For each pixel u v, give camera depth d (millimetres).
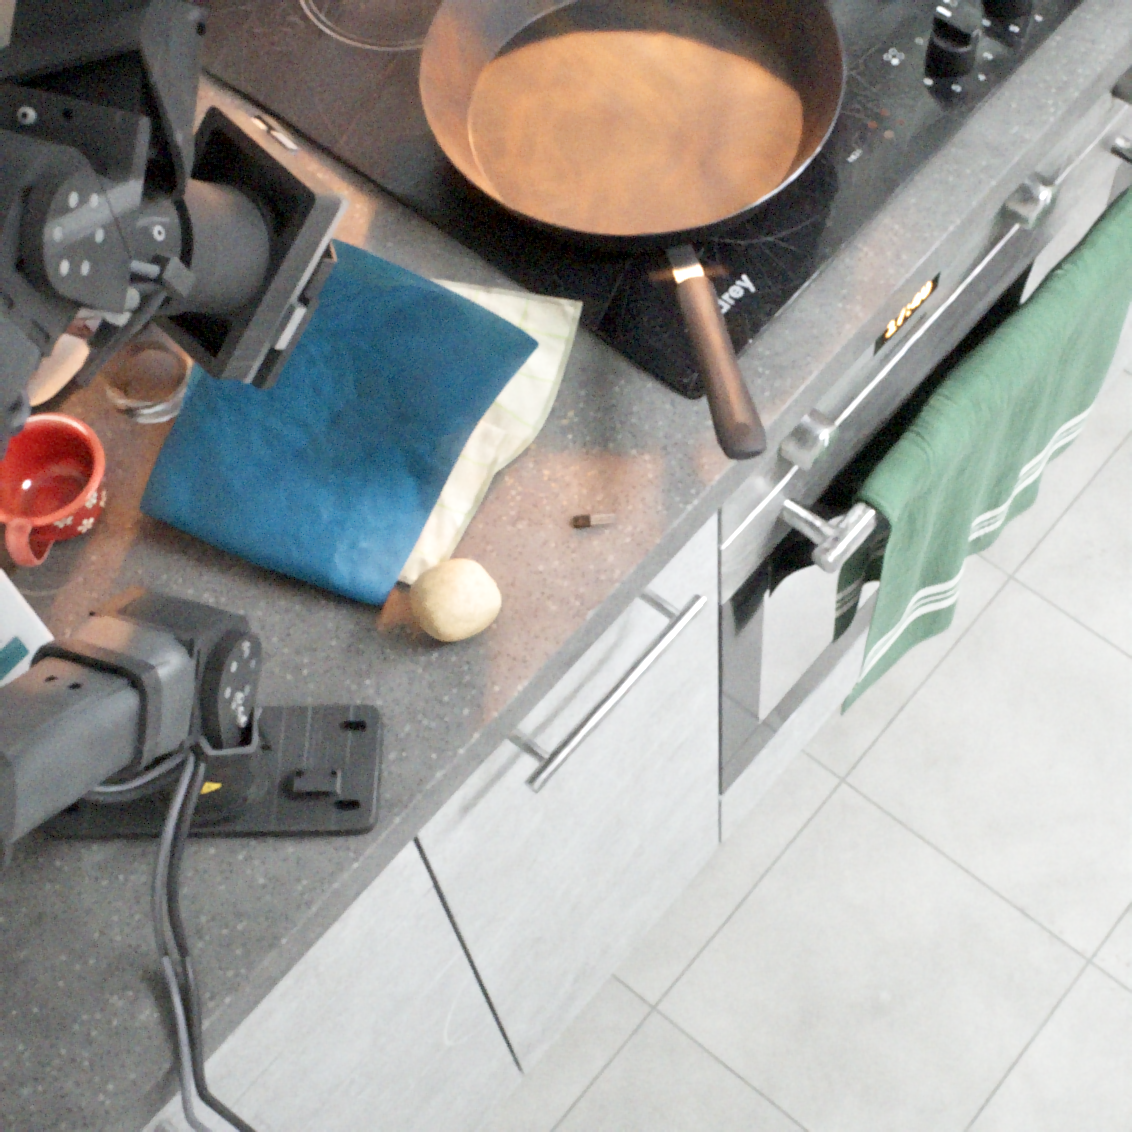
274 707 1001
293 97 1204
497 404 1092
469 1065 1493
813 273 1141
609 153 1177
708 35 1223
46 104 664
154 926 912
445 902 1208
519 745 1092
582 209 1156
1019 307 1375
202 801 951
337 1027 1169
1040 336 1354
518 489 1077
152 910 904
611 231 1149
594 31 1224
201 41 704
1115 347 1530
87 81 675
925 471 1300
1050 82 1219
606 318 1125
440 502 1070
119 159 663
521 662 1026
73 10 671
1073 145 1354
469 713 1012
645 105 1195
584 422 1098
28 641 989
